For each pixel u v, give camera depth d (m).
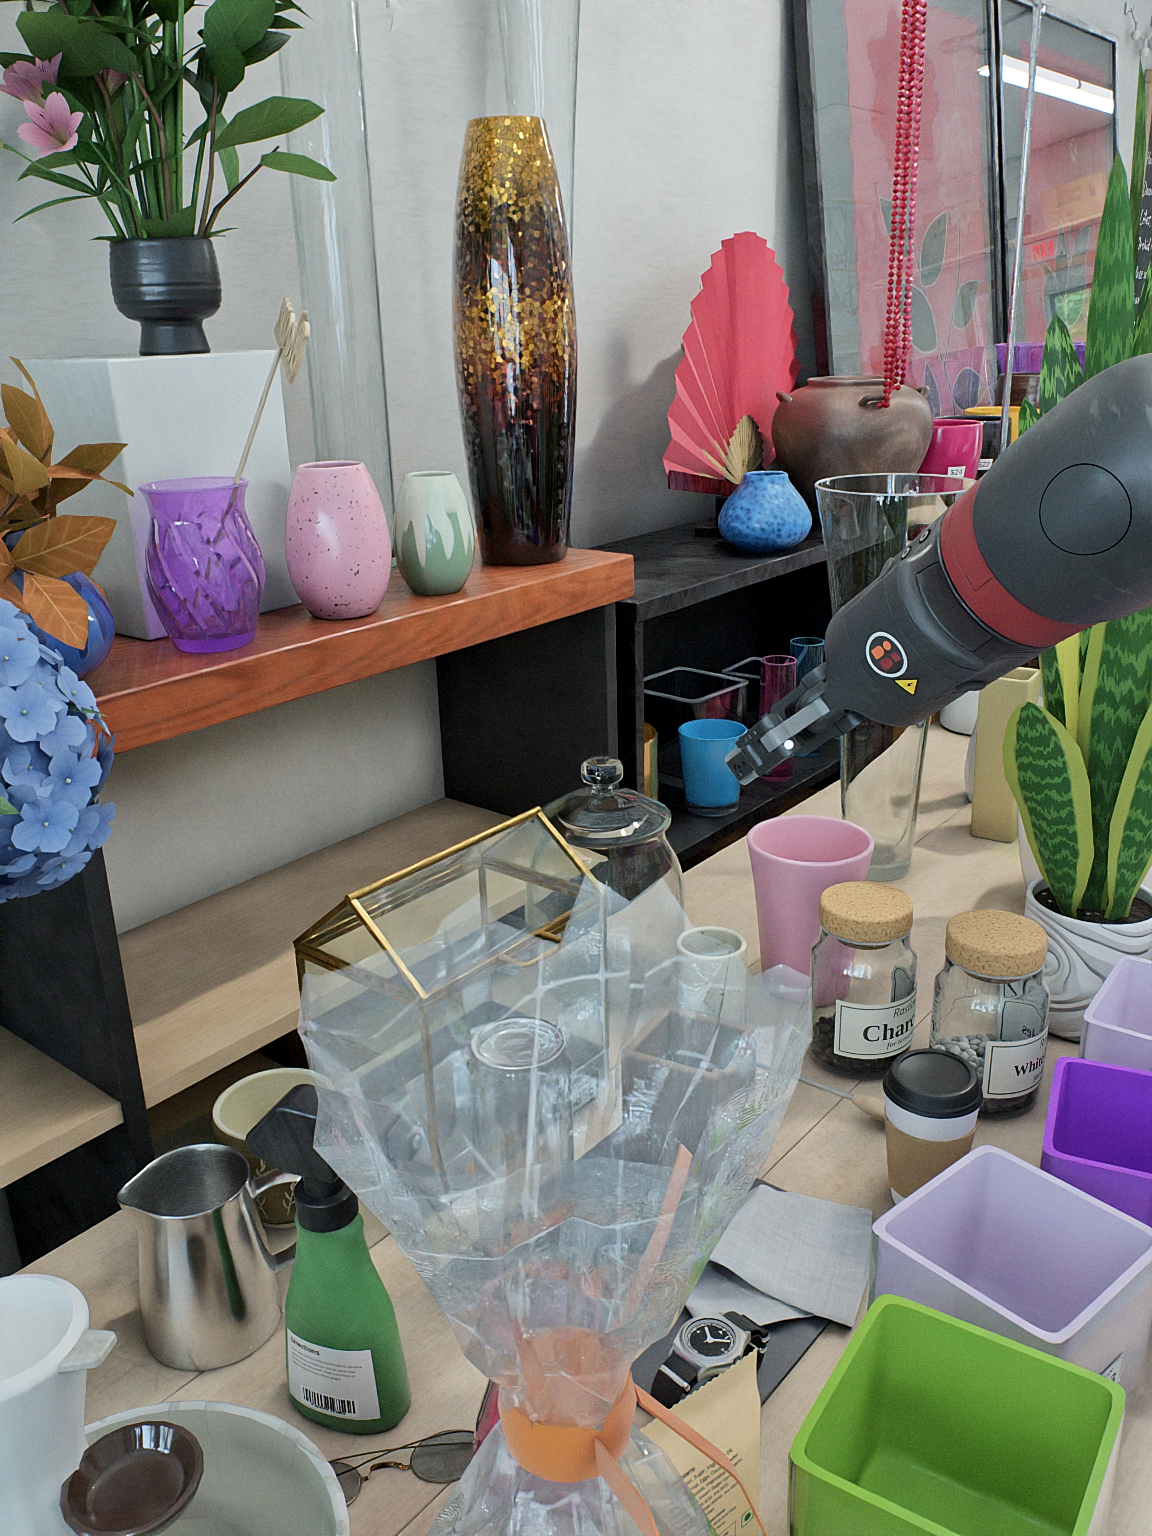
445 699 1.490
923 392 1.754
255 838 1.326
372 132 1.292
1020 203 1.645
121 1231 0.891
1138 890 1.106
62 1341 0.509
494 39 1.394
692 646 1.899
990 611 0.567
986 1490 0.655
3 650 0.589
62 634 0.758
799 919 1.114
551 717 1.388
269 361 1.039
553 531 1.246
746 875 1.419
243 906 1.268
